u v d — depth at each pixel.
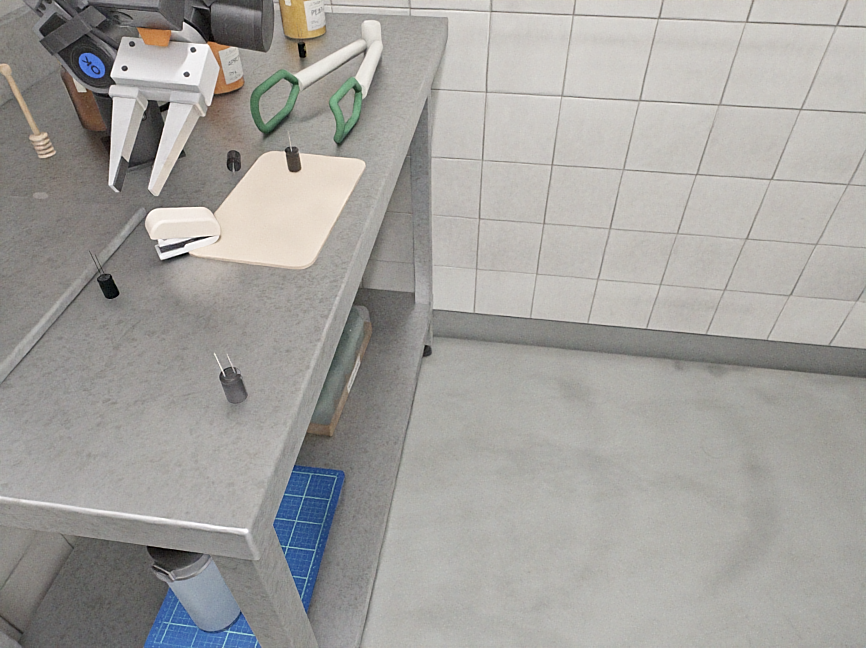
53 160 0.750
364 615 1.011
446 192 1.422
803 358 1.611
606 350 1.691
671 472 1.420
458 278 1.593
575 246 1.474
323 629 0.980
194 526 0.400
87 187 0.704
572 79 1.206
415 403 1.571
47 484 0.422
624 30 1.132
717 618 1.183
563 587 1.228
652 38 1.134
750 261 1.434
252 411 0.467
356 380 1.363
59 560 1.105
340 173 0.718
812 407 1.557
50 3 0.626
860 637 1.157
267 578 0.528
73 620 0.992
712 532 1.312
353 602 1.011
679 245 1.431
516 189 1.390
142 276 0.586
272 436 0.450
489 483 1.400
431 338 1.646
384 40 1.049
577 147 1.301
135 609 1.004
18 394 0.480
